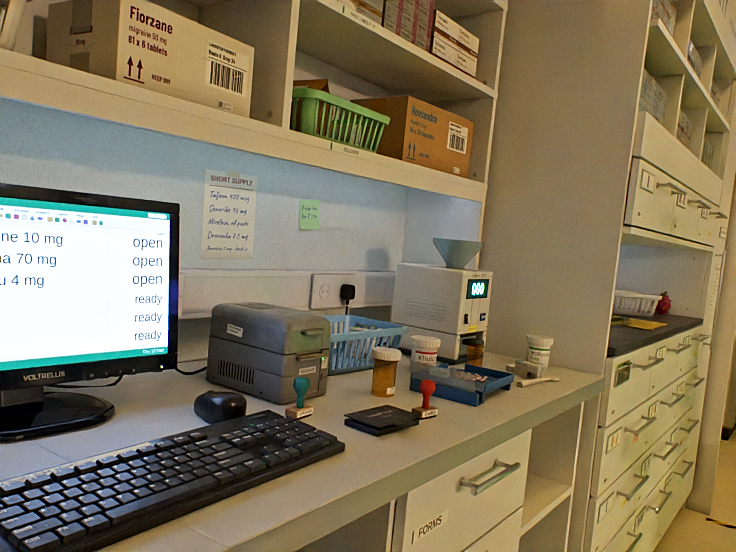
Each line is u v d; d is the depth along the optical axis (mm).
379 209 1828
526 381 1397
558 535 1664
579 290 1677
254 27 1159
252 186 1418
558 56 1711
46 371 861
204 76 1014
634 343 1801
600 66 1645
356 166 1301
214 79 1032
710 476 3119
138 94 884
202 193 1310
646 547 2325
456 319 1544
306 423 907
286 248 1533
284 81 1115
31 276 845
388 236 1882
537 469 1697
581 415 1637
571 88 1690
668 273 2887
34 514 574
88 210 903
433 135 1597
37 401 916
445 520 1012
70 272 885
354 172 1298
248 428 853
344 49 1440
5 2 834
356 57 1495
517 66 1780
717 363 3098
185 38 975
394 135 1519
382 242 1861
